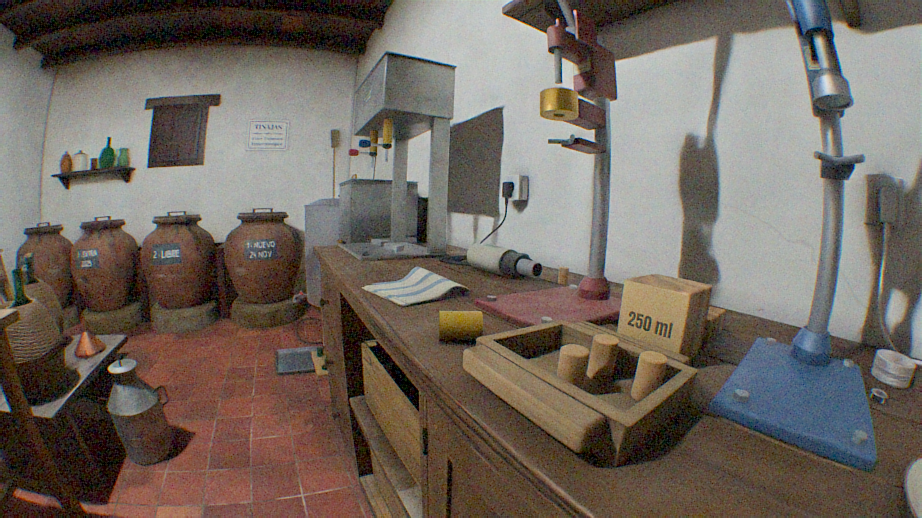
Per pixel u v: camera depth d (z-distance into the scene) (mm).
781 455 131
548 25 679
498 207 1185
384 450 707
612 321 462
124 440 733
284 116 3025
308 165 3261
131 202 2281
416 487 592
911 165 147
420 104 966
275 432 1255
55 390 513
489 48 1160
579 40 435
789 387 191
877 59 152
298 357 2061
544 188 975
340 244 1273
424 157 1724
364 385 912
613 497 142
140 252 2086
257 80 2786
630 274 730
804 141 343
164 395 1280
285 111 3019
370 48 2822
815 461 109
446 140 1040
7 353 269
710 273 550
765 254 442
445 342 379
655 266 669
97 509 440
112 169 1956
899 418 82
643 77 635
